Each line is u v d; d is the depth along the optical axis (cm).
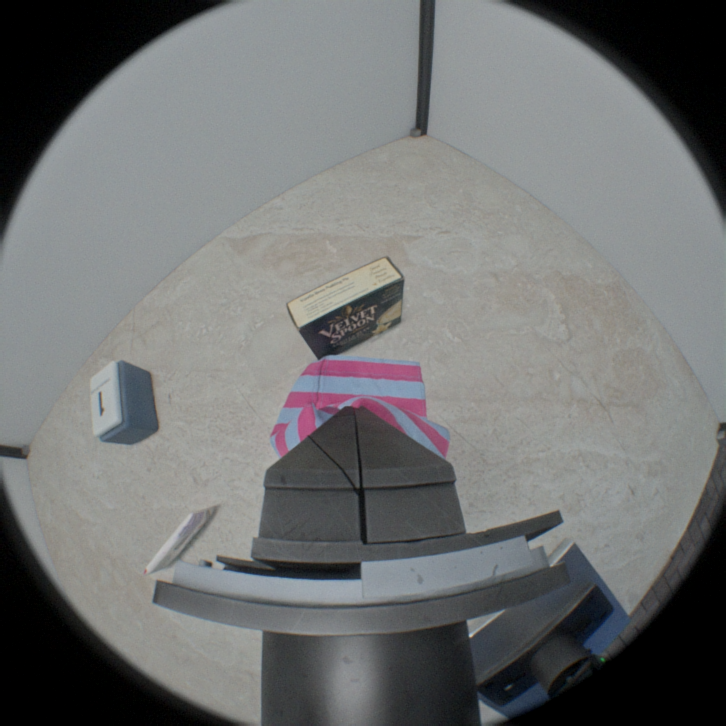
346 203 39.4
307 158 38.8
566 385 27.8
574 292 31.7
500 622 18.3
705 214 13.8
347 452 7.9
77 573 21.5
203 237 38.2
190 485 27.1
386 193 39.6
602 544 20.8
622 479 23.1
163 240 33.0
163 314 35.5
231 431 29.0
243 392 30.5
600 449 24.8
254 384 30.7
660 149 14.4
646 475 22.5
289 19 16.2
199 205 33.2
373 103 35.4
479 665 16.4
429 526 5.7
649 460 23.1
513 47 18.8
